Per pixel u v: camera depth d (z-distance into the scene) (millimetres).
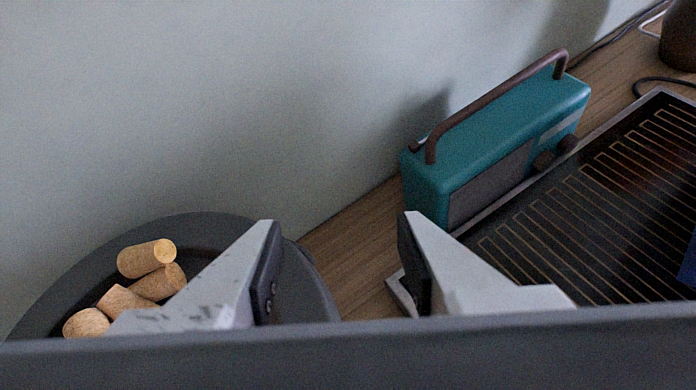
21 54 250
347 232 557
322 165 491
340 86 418
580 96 439
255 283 75
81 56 269
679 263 399
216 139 376
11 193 304
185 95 329
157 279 265
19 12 236
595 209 451
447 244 82
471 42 490
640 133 496
